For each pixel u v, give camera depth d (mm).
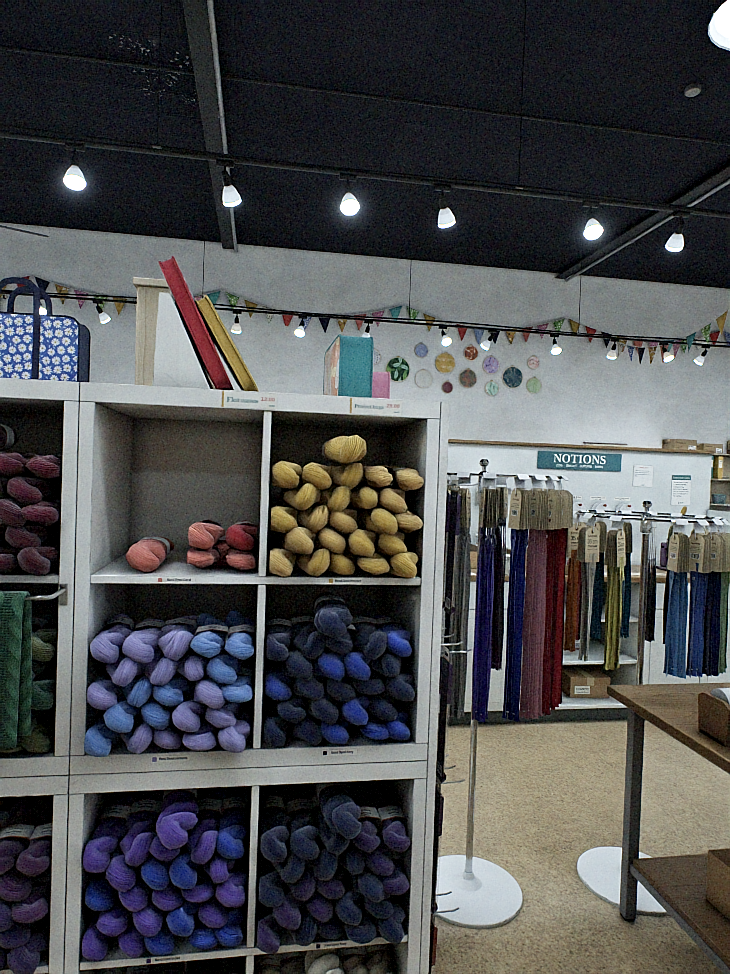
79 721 1235
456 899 2170
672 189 5837
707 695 1760
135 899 1248
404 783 1429
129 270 7464
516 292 8240
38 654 1214
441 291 8078
